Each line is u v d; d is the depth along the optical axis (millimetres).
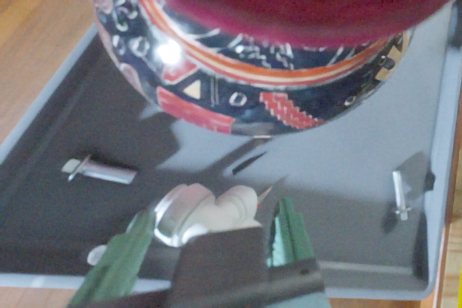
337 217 301
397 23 74
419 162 360
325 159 313
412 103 380
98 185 232
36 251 205
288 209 182
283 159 295
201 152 267
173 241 166
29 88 757
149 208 241
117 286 111
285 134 168
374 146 340
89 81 247
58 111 230
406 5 79
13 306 647
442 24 443
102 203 230
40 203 216
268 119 145
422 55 409
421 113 381
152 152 252
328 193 304
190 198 175
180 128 266
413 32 205
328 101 155
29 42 782
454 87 388
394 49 179
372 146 339
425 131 376
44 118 218
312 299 108
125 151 245
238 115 139
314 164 306
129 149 246
